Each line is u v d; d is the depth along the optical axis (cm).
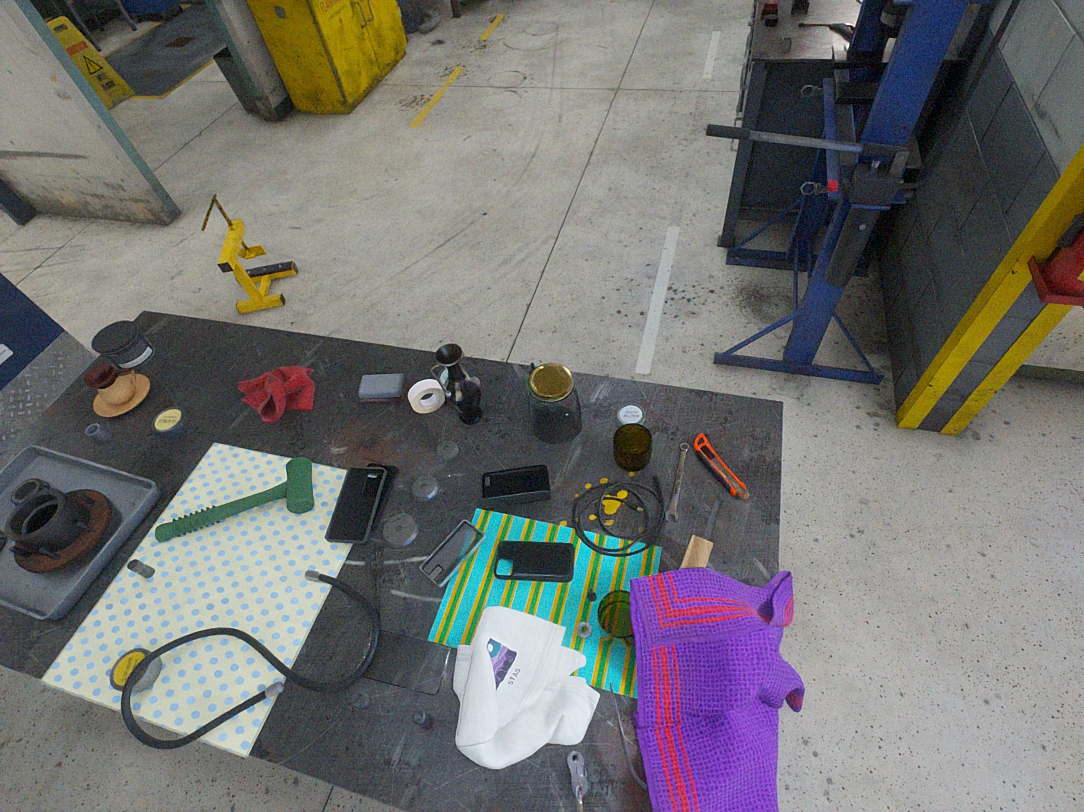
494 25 504.0
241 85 426.5
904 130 150.1
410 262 304.3
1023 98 160.1
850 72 203.2
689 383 235.0
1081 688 156.1
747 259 277.5
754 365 234.7
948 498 193.4
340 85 405.5
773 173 256.9
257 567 109.8
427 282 292.5
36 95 294.2
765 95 231.8
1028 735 150.9
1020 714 153.9
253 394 131.6
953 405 196.1
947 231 195.9
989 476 196.8
